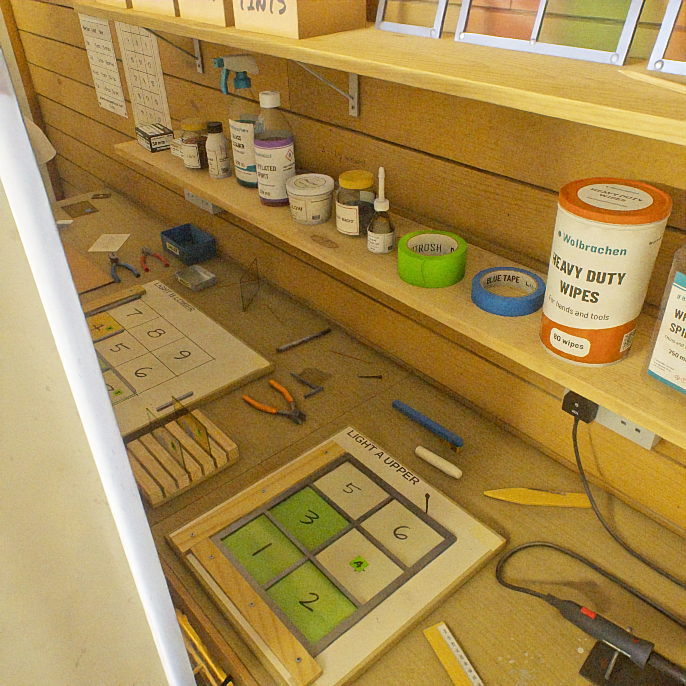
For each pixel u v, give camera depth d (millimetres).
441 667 840
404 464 1121
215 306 1618
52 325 534
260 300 1636
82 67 2097
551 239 974
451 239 1010
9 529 504
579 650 854
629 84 674
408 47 879
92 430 590
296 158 1392
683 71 696
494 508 1057
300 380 1350
